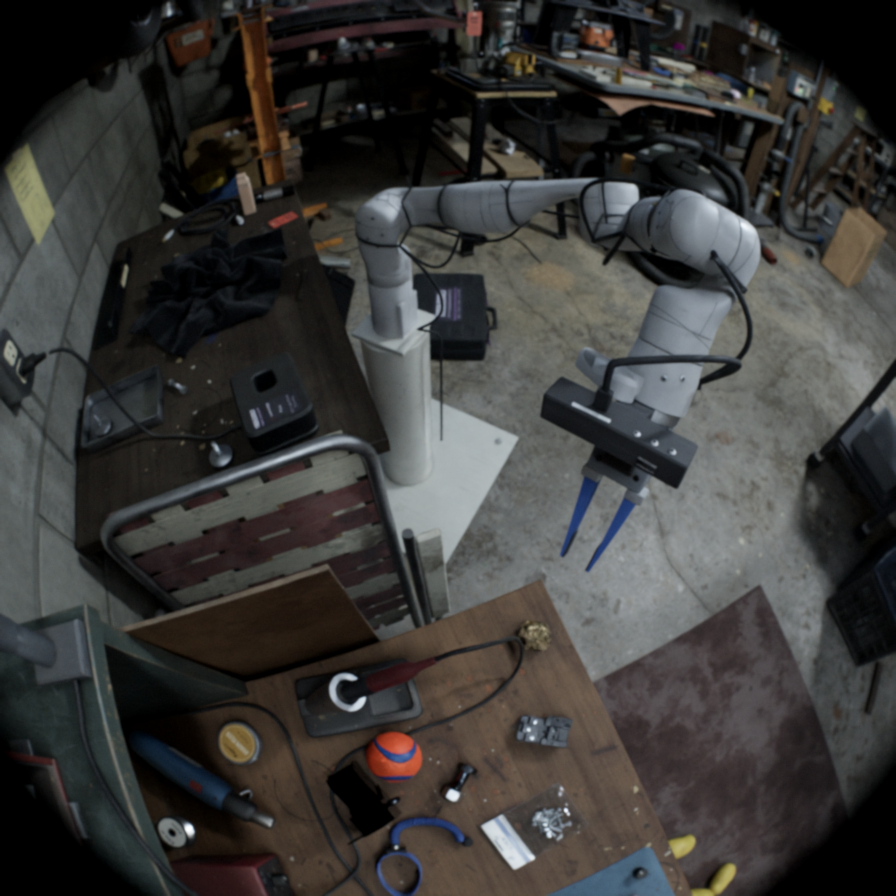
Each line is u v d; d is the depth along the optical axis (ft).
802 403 5.983
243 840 1.423
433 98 6.710
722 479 5.282
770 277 7.676
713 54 10.282
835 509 5.049
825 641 4.134
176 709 1.679
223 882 1.091
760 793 3.286
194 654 1.397
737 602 4.470
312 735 1.695
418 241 7.521
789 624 4.296
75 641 0.753
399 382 3.771
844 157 11.045
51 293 2.157
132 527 2.047
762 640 4.220
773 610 4.400
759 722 3.735
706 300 1.258
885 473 4.271
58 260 2.261
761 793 3.283
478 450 5.384
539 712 1.812
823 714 3.661
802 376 6.282
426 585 3.013
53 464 1.958
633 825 1.505
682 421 5.713
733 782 3.413
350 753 1.688
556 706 1.824
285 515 2.443
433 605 3.291
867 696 3.660
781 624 4.305
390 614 3.843
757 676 4.012
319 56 8.000
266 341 2.688
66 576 1.787
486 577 4.679
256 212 3.521
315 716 1.739
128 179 3.906
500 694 1.854
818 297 7.551
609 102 5.392
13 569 1.350
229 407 2.434
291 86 8.795
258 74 4.506
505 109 10.698
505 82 5.338
